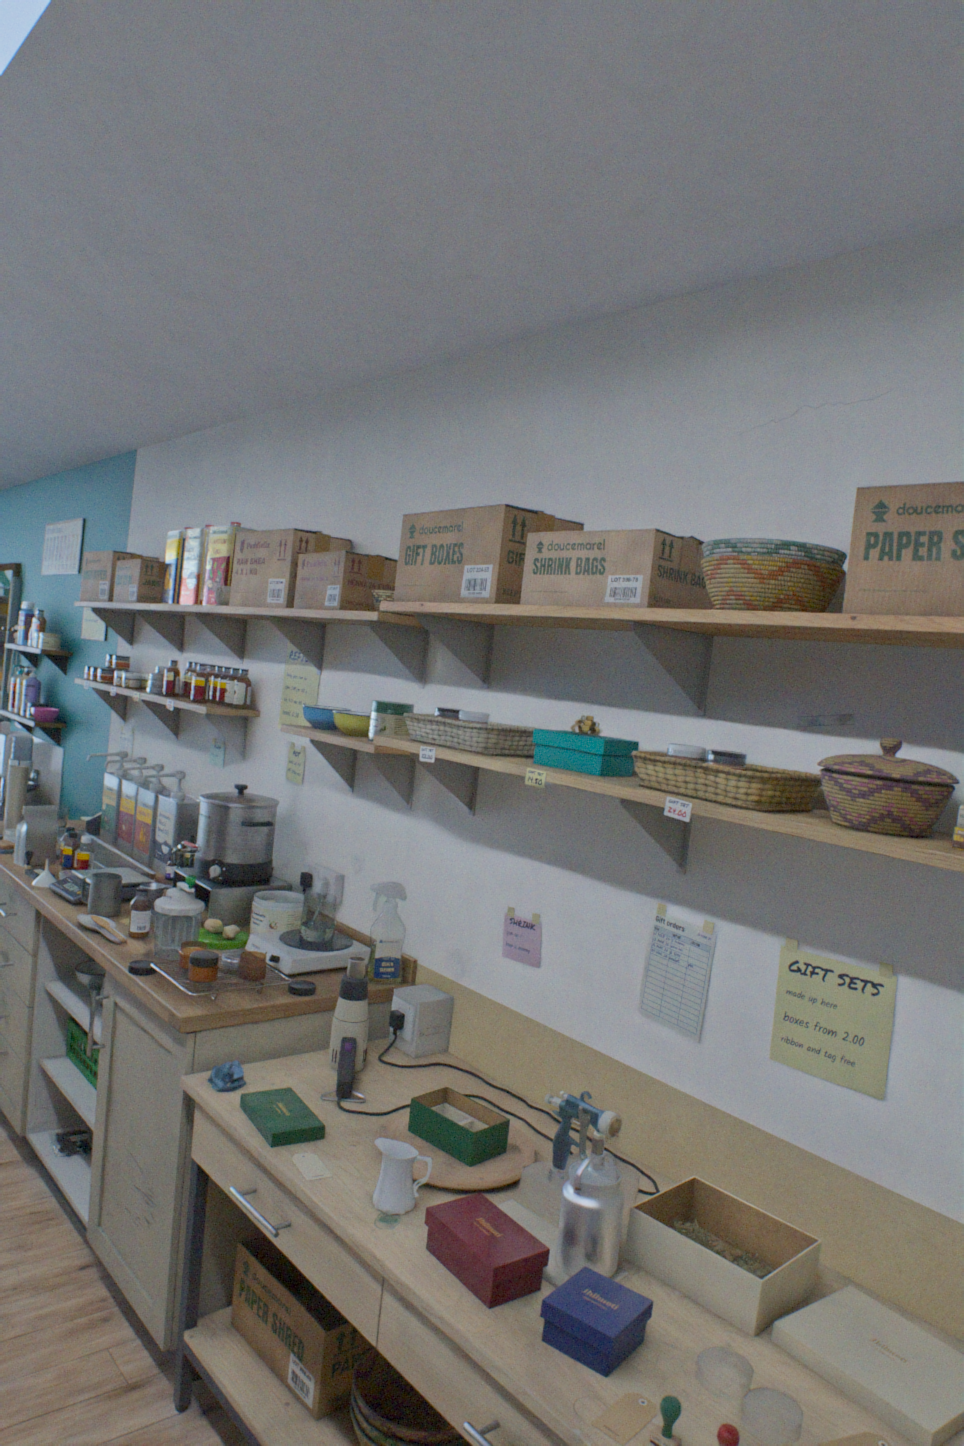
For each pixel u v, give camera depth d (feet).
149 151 5.074
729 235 5.355
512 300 6.677
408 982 7.981
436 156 4.858
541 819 6.999
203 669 10.370
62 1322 7.481
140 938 8.328
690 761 5.167
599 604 5.657
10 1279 7.910
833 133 4.249
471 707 7.655
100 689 12.893
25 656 16.173
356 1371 5.788
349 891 8.809
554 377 7.143
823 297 5.487
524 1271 4.589
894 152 4.333
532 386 7.319
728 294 5.993
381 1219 5.164
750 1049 5.592
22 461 15.316
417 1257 4.857
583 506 6.850
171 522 12.332
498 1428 4.157
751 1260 4.912
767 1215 5.086
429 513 6.916
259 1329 6.505
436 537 6.852
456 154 4.818
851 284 5.356
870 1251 4.963
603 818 6.553
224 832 9.003
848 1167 5.090
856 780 4.444
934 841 4.416
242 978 7.617
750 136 4.359
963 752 4.772
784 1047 5.416
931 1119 4.776
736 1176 5.607
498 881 7.308
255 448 10.688
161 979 7.376
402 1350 4.697
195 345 8.431
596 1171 4.888
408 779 8.152
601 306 6.607
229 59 4.183
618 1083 6.322
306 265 6.433
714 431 6.026
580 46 3.858
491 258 6.025
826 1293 4.875
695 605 5.725
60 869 10.393
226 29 3.968
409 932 8.103
